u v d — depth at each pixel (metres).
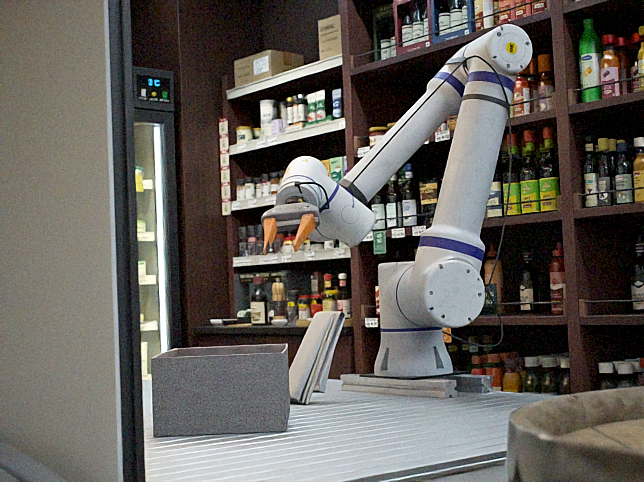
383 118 3.680
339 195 2.275
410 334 2.474
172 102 4.333
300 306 3.950
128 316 1.202
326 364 2.344
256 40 4.669
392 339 2.494
